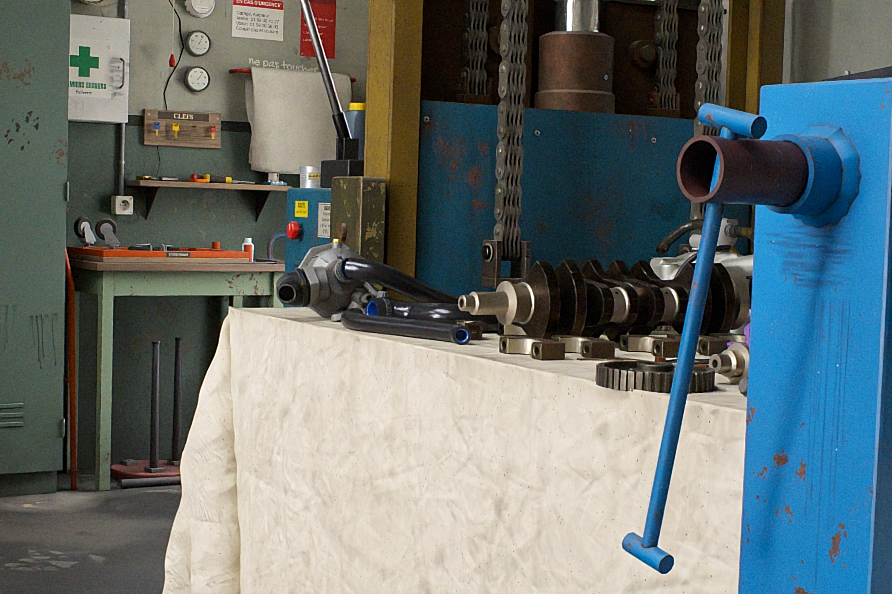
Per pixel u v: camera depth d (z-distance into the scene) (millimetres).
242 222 5600
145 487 5024
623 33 3613
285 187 5533
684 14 3691
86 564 3935
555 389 1736
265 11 5590
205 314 5544
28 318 4735
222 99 5524
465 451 1913
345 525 2205
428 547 1997
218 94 5514
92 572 3853
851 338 1220
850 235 1220
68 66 4750
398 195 3204
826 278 1242
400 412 2069
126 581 3774
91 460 5343
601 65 3449
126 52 5178
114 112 5169
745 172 1159
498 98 3467
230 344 2632
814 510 1254
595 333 2182
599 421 1658
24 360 4737
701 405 1503
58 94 4739
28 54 4678
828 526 1241
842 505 1229
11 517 4477
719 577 1466
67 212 5235
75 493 4879
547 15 3580
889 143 1187
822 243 1245
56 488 4951
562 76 3441
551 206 3397
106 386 4916
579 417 1693
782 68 3656
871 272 1203
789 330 1276
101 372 4904
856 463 1217
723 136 1171
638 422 1597
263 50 5600
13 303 4706
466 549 1909
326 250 2484
